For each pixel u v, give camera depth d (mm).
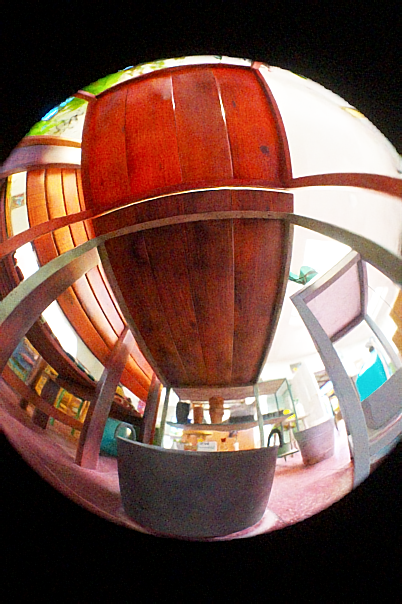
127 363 772
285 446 598
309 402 2489
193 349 743
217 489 94
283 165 291
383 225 1513
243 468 129
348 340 3810
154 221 389
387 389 97
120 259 486
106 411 450
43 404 324
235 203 380
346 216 1759
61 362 426
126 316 596
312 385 2589
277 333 3467
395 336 518
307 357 4080
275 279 512
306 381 2869
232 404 3348
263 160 298
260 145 268
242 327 647
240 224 415
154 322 648
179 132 253
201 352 756
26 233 139
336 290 420
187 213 403
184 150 294
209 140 273
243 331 661
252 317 614
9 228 1053
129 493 71
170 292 558
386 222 1422
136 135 244
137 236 441
